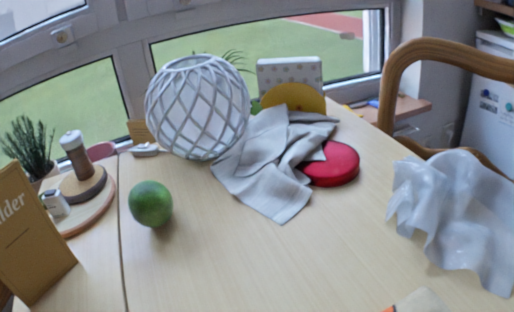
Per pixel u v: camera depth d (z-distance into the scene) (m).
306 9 0.921
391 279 0.311
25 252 0.293
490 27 1.138
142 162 0.581
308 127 0.550
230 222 0.423
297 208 0.429
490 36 0.949
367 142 0.554
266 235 0.396
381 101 0.658
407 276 0.310
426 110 1.103
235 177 0.505
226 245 0.388
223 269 0.355
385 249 0.349
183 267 0.362
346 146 0.514
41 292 0.314
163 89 0.457
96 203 0.462
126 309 0.314
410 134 1.066
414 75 1.110
